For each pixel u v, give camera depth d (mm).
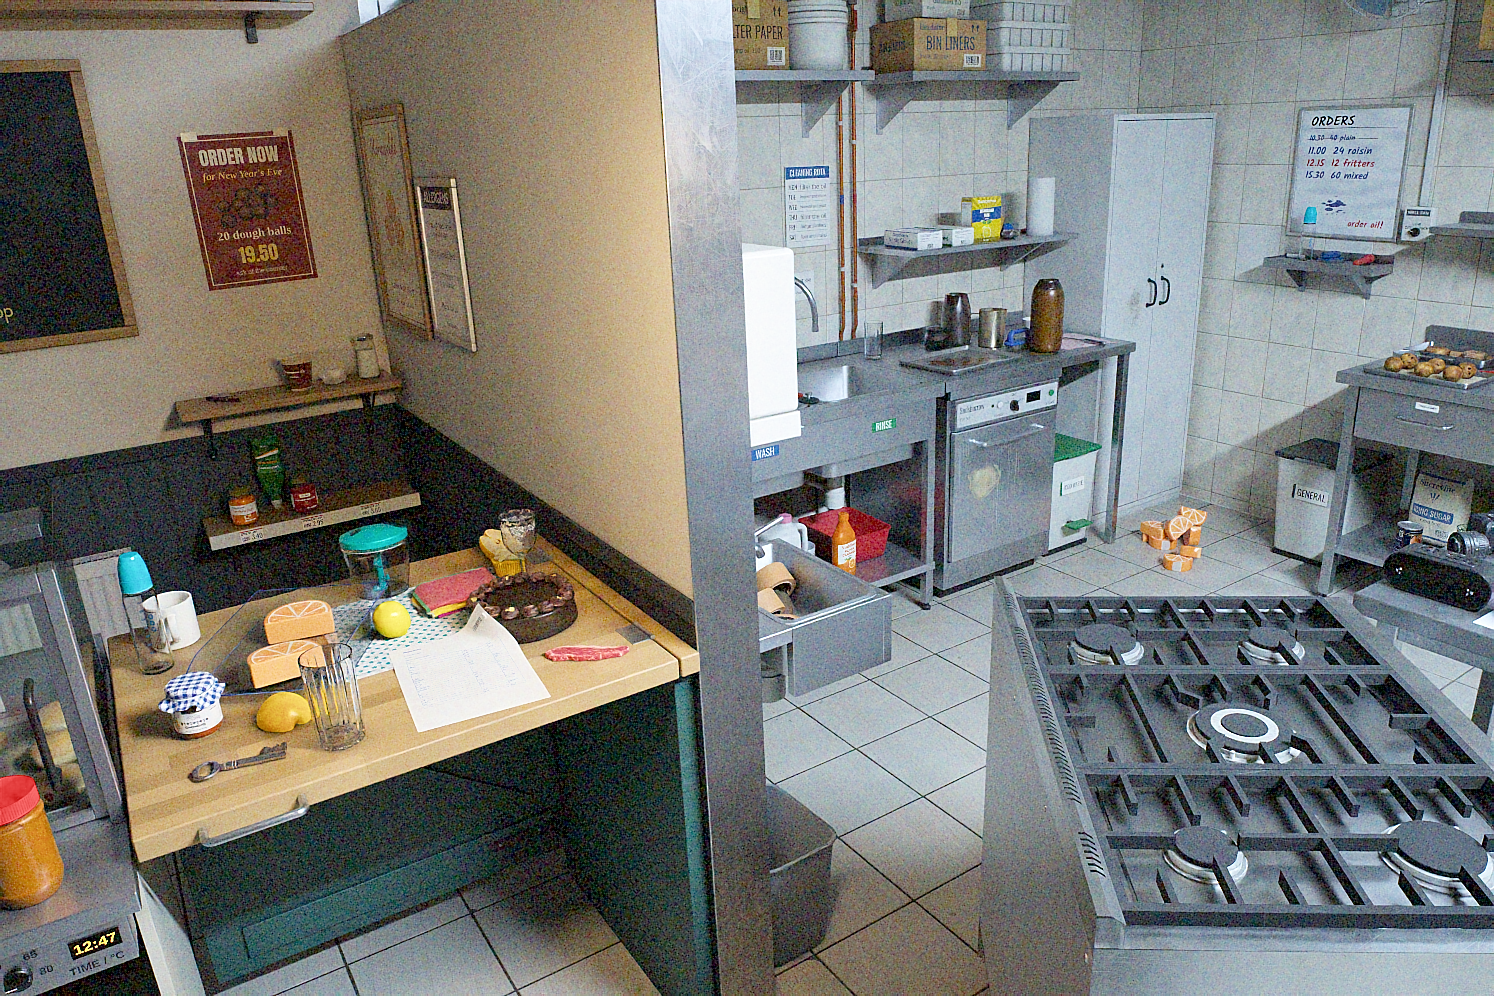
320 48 2887
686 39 1483
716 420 1681
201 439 2970
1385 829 1299
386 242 2913
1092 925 1128
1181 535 4586
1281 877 1190
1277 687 1647
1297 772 1371
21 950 1230
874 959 2300
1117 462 4407
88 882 1312
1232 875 1233
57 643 1333
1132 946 1119
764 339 1714
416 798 2295
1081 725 1536
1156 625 1872
